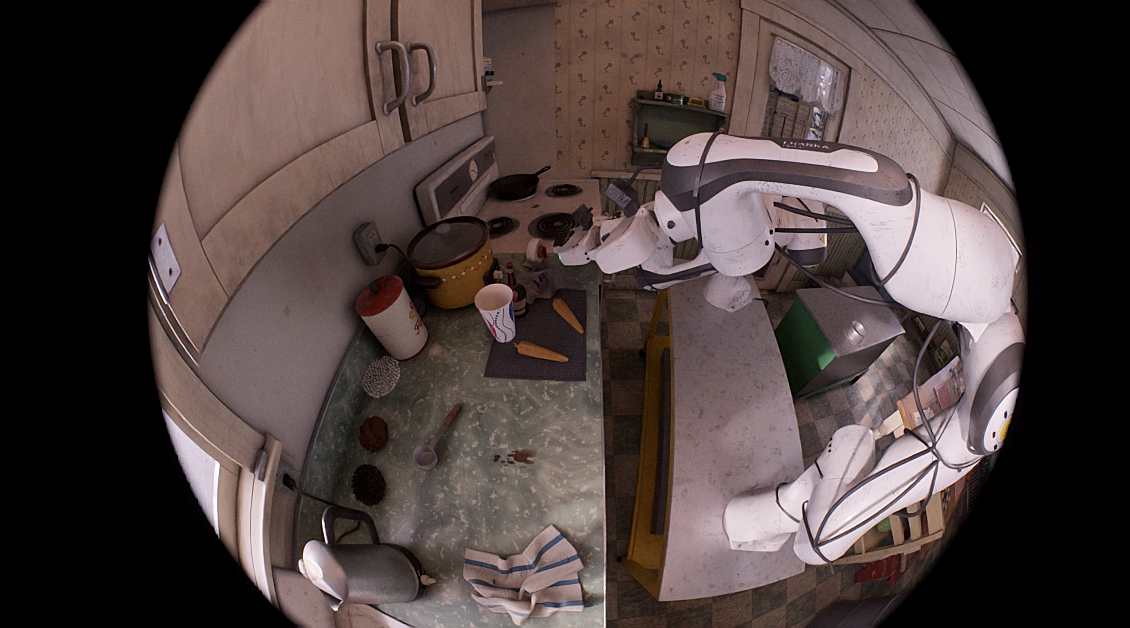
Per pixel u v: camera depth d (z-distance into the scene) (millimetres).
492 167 1335
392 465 412
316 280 399
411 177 747
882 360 1520
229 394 130
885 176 101
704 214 247
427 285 614
